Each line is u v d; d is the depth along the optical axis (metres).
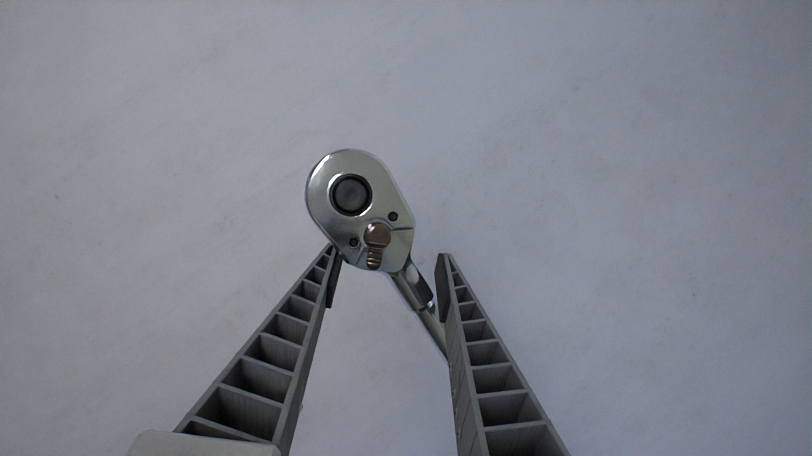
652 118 0.367
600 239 0.366
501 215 0.361
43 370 0.344
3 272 0.341
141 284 0.347
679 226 0.370
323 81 0.352
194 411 0.090
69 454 0.346
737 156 0.372
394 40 0.354
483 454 0.091
